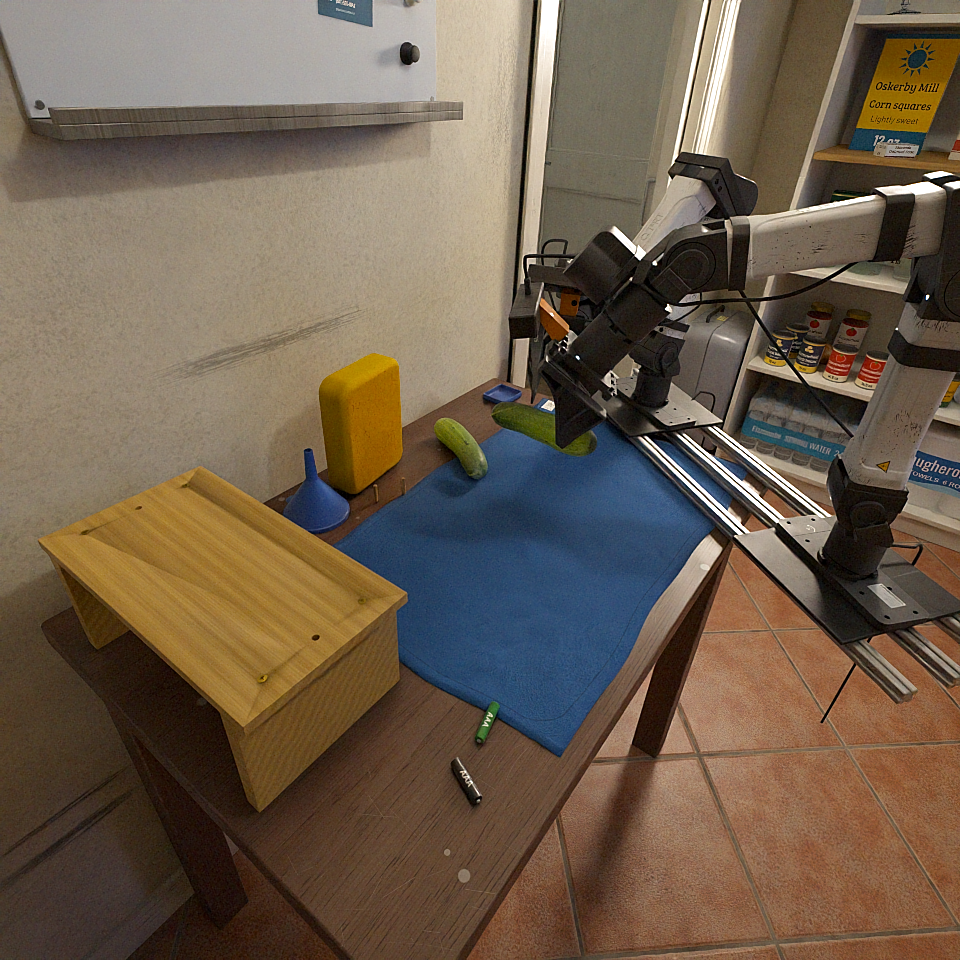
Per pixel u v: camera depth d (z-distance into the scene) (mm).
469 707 643
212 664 505
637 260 650
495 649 706
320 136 804
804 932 1149
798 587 775
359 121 773
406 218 979
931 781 1404
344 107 749
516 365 1392
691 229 649
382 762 589
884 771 1419
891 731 1506
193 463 830
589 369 715
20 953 904
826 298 2315
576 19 2459
